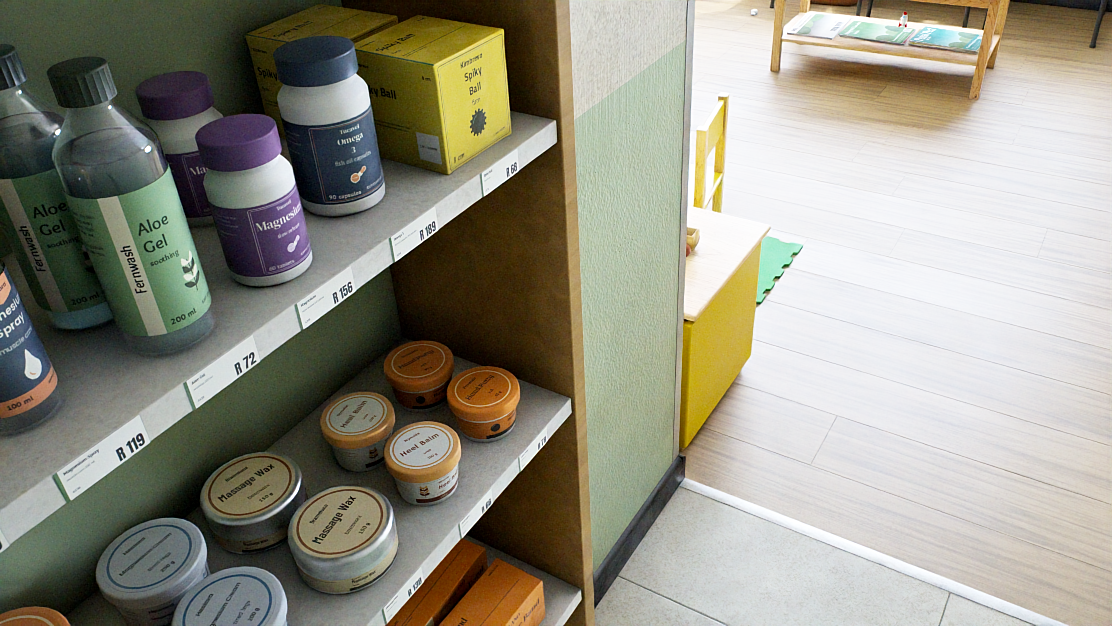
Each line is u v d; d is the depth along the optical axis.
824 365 2.391
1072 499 1.979
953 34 3.862
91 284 0.527
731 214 3.057
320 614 0.731
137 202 0.465
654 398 1.816
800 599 1.808
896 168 3.263
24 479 0.442
